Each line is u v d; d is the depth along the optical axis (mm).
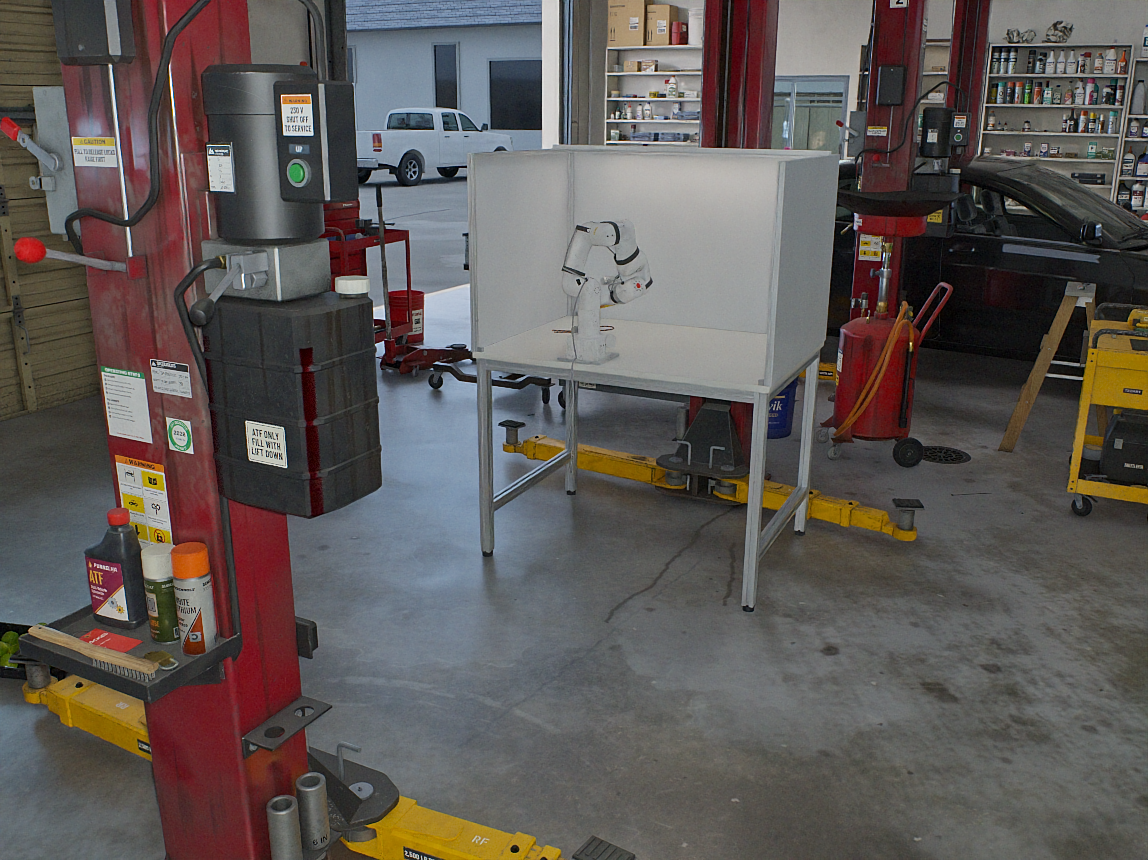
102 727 2744
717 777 2706
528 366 3740
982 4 8168
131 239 1742
